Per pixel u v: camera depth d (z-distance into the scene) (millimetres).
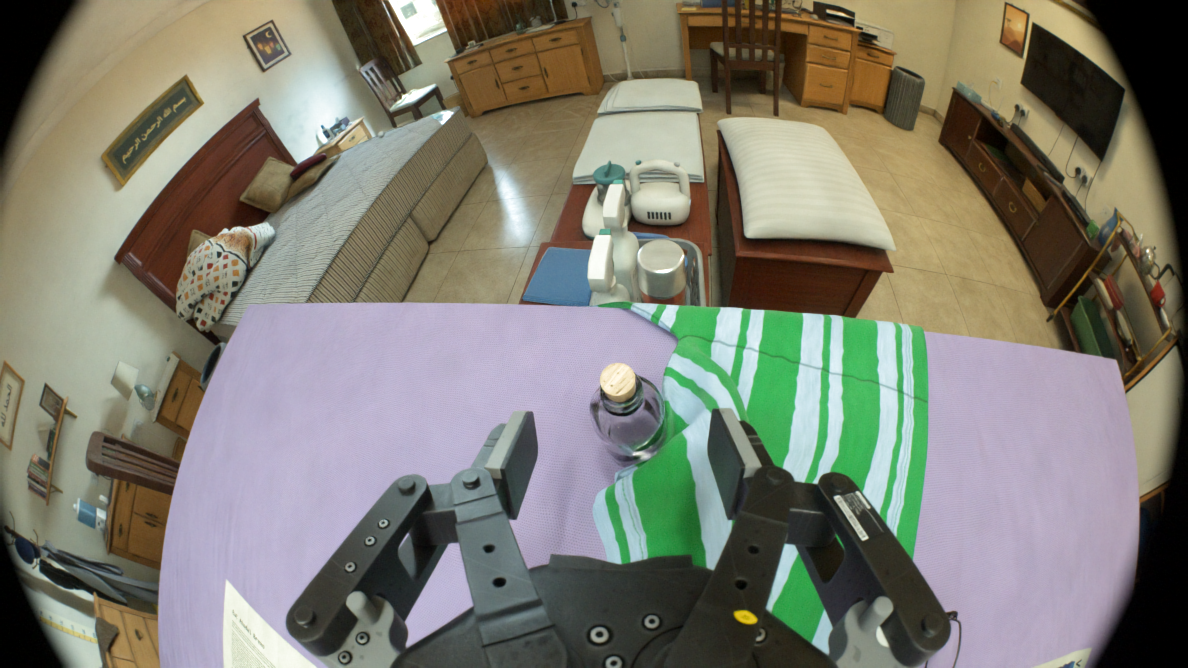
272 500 267
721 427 111
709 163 1760
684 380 230
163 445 1307
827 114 1911
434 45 2621
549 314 306
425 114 3404
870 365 206
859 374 206
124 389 917
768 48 1594
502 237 1777
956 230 1140
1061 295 589
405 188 1594
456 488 87
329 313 401
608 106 1317
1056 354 127
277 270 1390
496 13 2236
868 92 1754
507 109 2943
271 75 1782
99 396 746
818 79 1747
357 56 2592
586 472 228
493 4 2156
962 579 104
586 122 2350
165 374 1297
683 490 178
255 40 1424
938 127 1675
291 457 291
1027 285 823
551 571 63
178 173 1213
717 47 1858
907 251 1169
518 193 1979
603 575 62
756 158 822
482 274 1658
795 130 852
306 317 416
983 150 1106
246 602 201
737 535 60
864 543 53
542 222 1765
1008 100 718
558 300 753
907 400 183
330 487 262
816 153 769
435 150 1763
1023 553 78
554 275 795
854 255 715
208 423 372
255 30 1360
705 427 185
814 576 67
